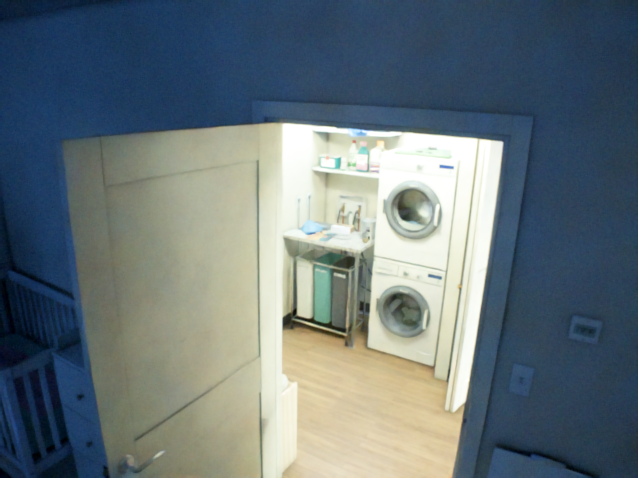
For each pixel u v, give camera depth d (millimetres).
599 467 1542
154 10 2051
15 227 3151
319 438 3059
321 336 4375
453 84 1499
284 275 4407
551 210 1441
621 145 1301
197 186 1569
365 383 3678
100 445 1411
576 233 1420
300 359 3983
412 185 3576
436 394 3559
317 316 4334
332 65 1692
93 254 1265
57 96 2558
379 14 1562
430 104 1552
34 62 2604
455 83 1495
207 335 1745
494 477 1690
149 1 2054
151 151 1371
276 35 1776
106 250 1299
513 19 1364
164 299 1531
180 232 1541
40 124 2706
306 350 4127
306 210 4543
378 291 3999
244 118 1942
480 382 1681
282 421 2646
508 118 1428
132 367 1461
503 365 1637
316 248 4533
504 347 1620
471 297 3074
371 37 1595
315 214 4704
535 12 1329
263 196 1872
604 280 1408
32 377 2782
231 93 1945
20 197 3021
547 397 1583
